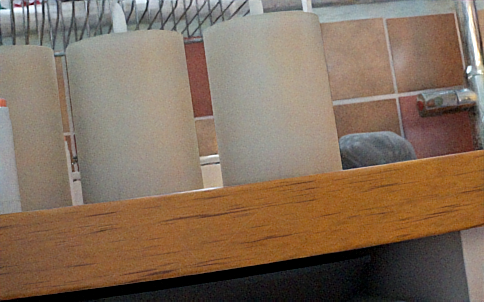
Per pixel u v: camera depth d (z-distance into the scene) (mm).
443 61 1230
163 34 587
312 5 1191
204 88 1149
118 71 572
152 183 564
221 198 481
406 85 1212
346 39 1203
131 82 572
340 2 1197
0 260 449
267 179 574
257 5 620
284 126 577
